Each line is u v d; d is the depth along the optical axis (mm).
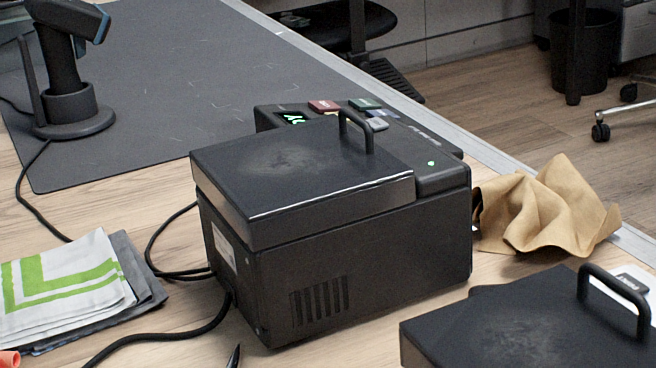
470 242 726
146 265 787
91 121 1117
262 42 1395
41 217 916
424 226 696
